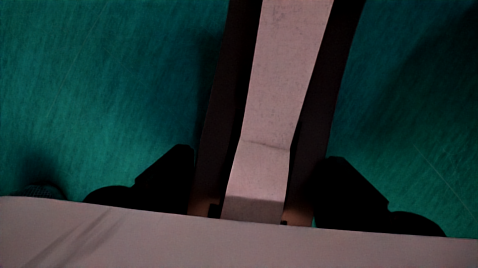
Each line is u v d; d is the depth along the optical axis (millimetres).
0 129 157
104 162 150
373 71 120
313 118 94
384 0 114
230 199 76
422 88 118
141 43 134
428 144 123
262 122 84
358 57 120
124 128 144
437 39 113
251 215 75
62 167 155
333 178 84
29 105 150
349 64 121
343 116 126
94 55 138
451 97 117
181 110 137
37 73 146
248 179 78
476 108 116
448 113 119
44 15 138
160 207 68
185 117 138
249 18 77
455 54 113
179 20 129
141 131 143
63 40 139
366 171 129
